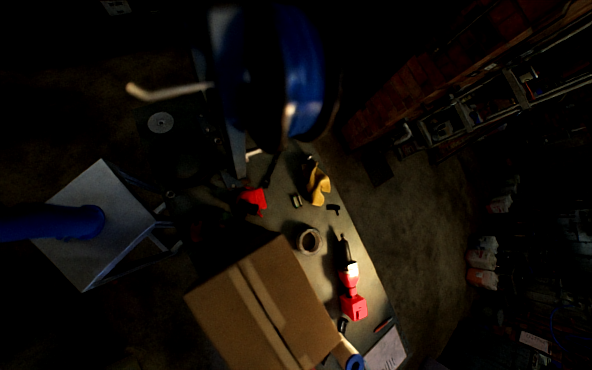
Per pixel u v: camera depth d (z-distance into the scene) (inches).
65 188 16.54
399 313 70.94
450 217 100.00
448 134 80.77
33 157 34.36
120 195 19.15
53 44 38.65
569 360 58.43
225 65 6.40
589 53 51.58
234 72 6.97
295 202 26.06
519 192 134.82
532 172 146.96
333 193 29.55
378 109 53.71
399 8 37.88
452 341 81.71
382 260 72.60
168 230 45.95
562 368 57.77
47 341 22.20
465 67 30.38
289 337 12.50
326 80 7.82
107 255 17.45
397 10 38.53
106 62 45.28
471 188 120.13
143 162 46.29
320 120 9.76
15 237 9.53
